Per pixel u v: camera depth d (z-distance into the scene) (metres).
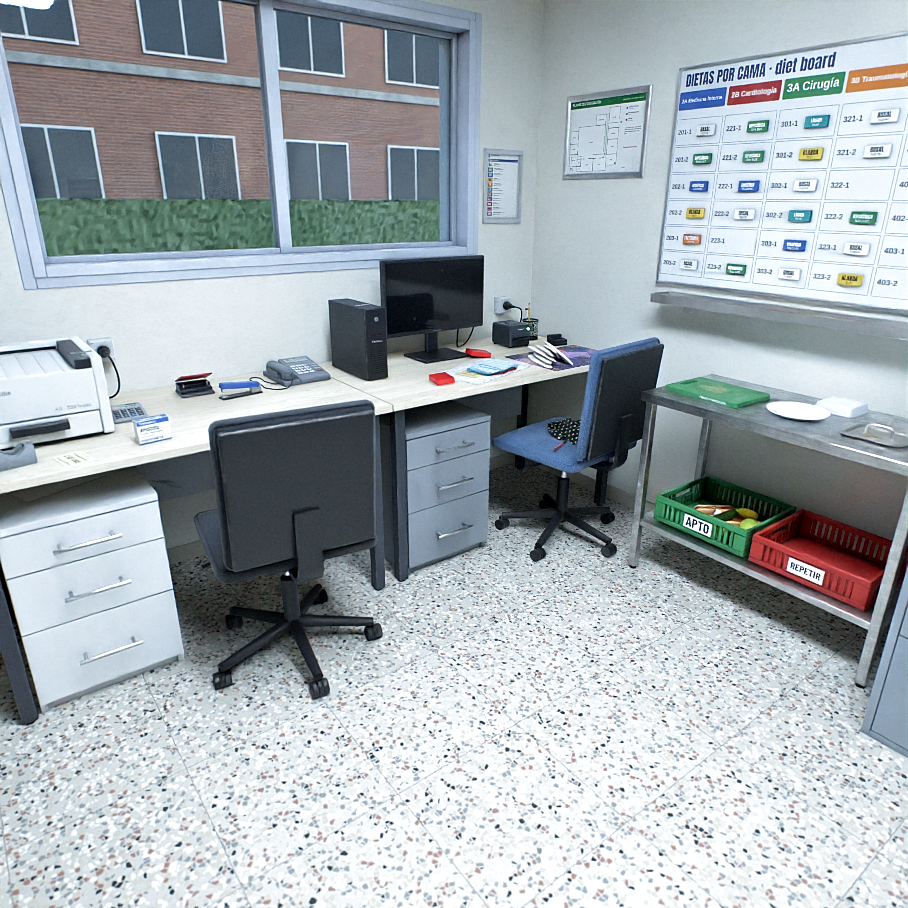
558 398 3.467
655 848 1.534
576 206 3.102
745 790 1.686
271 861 1.497
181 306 2.439
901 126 2.017
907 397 2.173
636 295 2.939
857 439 1.970
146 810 1.618
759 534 2.269
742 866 1.494
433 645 2.222
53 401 1.844
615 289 3.024
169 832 1.563
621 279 2.985
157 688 2.019
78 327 2.258
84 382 1.877
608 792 1.677
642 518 2.616
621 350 2.433
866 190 2.128
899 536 1.857
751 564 2.293
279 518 1.737
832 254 2.248
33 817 1.598
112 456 1.798
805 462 2.490
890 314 2.161
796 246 2.325
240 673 2.085
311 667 1.991
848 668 2.128
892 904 1.416
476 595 2.503
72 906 1.399
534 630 2.303
